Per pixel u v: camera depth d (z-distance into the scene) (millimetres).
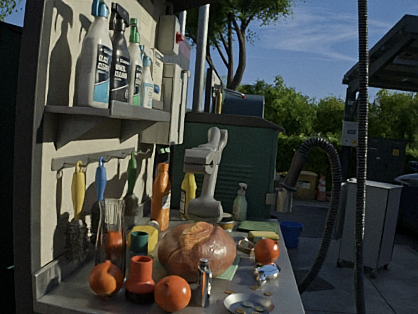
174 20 1607
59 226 884
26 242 760
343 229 3645
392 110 18951
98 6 805
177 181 1861
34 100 734
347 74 7559
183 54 3225
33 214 762
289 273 1062
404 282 3252
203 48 2237
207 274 813
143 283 810
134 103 1047
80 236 868
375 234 3379
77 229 862
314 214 6201
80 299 799
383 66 5719
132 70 1030
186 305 780
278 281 998
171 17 1607
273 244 1117
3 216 917
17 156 748
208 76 2381
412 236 4996
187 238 945
